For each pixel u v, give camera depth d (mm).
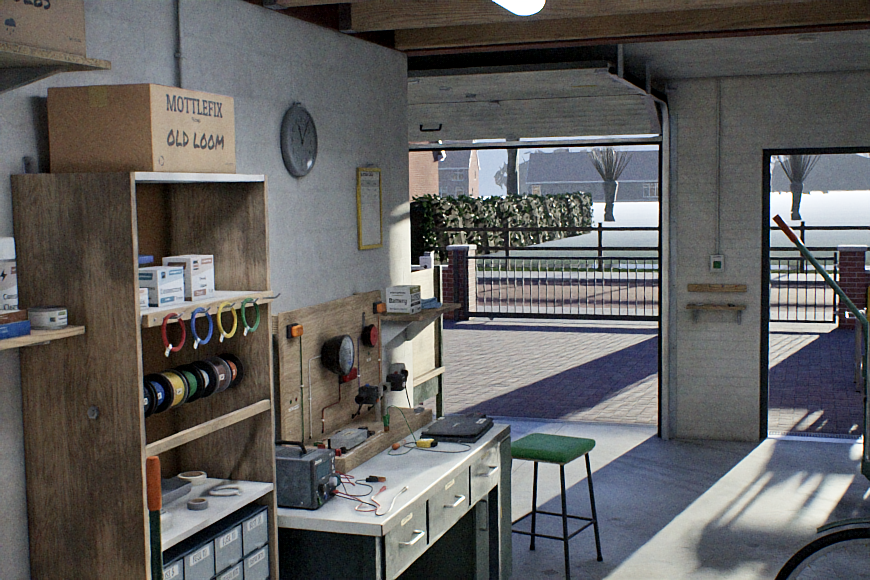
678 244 7812
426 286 5652
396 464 3688
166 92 2549
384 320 4526
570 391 9835
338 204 4241
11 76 2372
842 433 8003
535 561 5335
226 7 3417
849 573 5102
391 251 4780
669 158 7692
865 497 6344
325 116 4117
